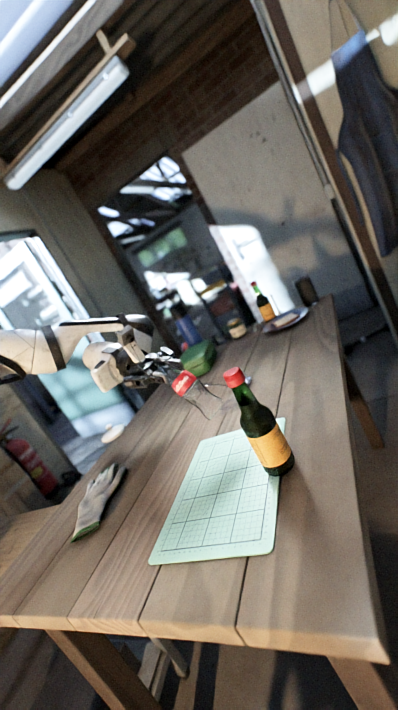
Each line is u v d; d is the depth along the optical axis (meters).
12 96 2.170
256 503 0.503
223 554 0.449
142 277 11.053
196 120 2.868
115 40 2.184
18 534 0.860
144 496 0.683
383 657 0.299
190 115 2.866
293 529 0.432
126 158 3.194
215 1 2.328
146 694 0.769
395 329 1.804
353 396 1.375
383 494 1.231
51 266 2.918
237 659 0.998
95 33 1.879
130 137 3.104
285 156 2.606
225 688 0.953
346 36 1.391
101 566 0.558
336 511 0.423
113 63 1.888
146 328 0.897
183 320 1.430
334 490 0.454
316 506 0.446
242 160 2.694
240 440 0.685
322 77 1.466
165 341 3.934
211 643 1.075
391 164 1.461
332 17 1.382
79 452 3.417
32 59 2.044
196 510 0.558
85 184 3.440
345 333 2.704
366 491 1.279
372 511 1.193
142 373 0.715
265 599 0.370
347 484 0.452
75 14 1.881
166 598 0.437
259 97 2.501
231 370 0.509
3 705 1.284
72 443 3.828
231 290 4.280
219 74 2.679
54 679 0.976
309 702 0.841
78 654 0.680
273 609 0.356
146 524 0.597
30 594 0.590
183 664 1.024
